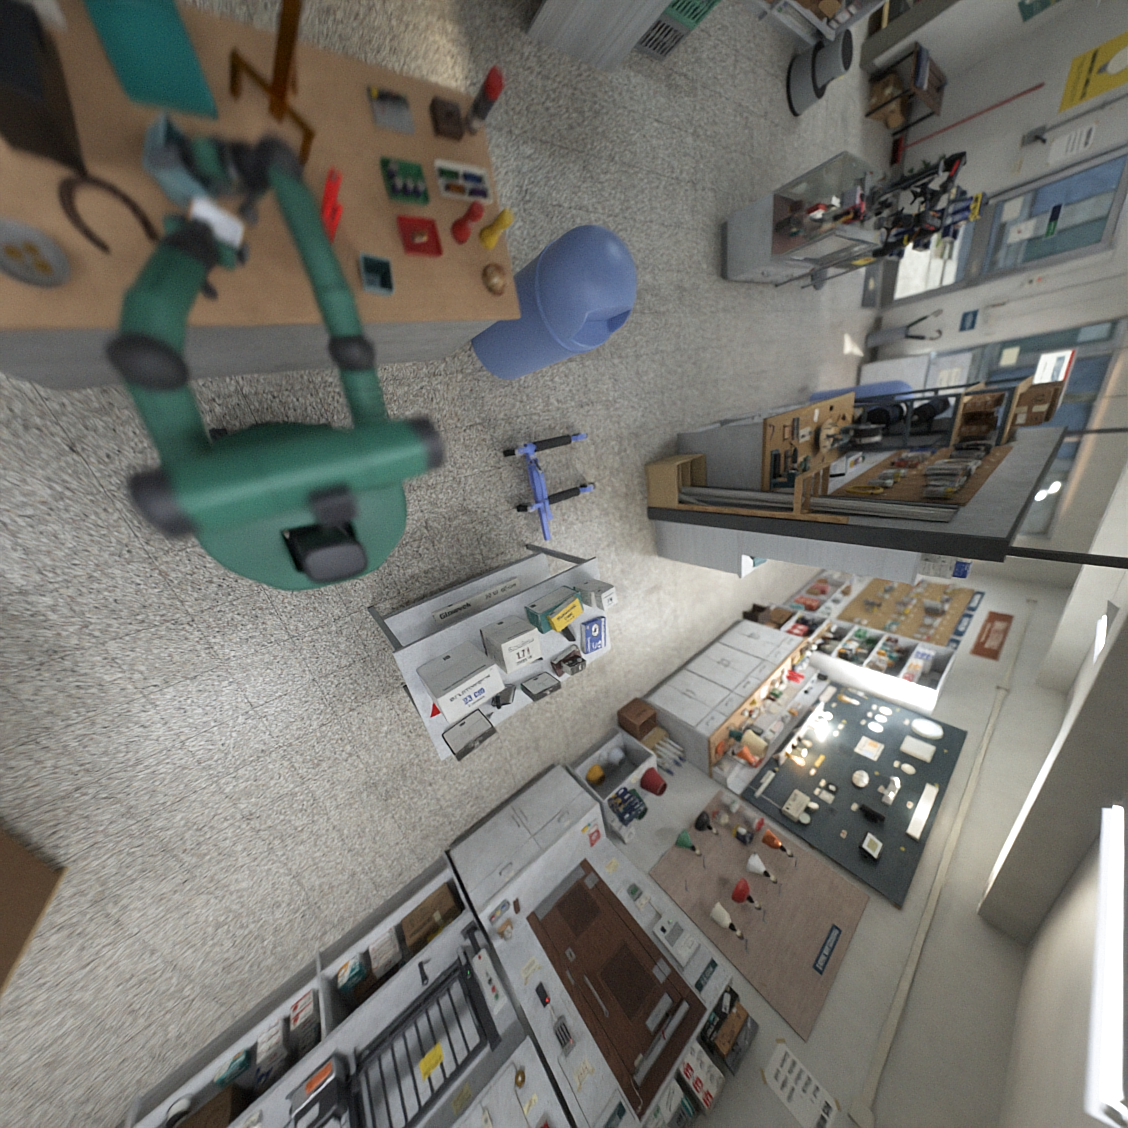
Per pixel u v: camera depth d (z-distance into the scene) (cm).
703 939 264.3
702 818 319.0
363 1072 219.6
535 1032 227.0
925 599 569.3
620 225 271.1
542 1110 202.0
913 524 216.1
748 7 297.1
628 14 207.5
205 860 202.1
